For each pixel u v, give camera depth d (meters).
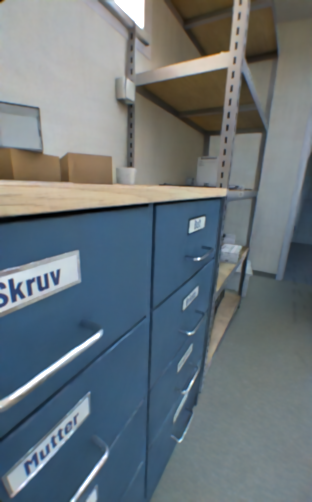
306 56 1.932
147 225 0.373
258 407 1.016
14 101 0.556
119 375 0.379
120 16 0.770
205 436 0.888
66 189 0.215
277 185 2.277
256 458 0.819
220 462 0.803
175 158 1.350
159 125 1.138
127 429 0.443
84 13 0.673
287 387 1.126
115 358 0.359
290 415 0.984
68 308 0.256
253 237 2.513
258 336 1.516
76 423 0.299
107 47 0.771
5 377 0.204
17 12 0.519
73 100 0.696
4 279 0.186
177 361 0.646
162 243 0.431
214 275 0.897
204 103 1.123
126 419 0.431
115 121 0.868
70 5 0.629
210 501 0.697
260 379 1.169
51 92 0.632
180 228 0.493
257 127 1.516
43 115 0.624
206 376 1.177
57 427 0.270
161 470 0.744
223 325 1.456
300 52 1.945
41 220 0.209
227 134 0.753
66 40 0.641
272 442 0.874
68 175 0.368
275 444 0.867
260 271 2.558
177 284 0.537
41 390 0.242
